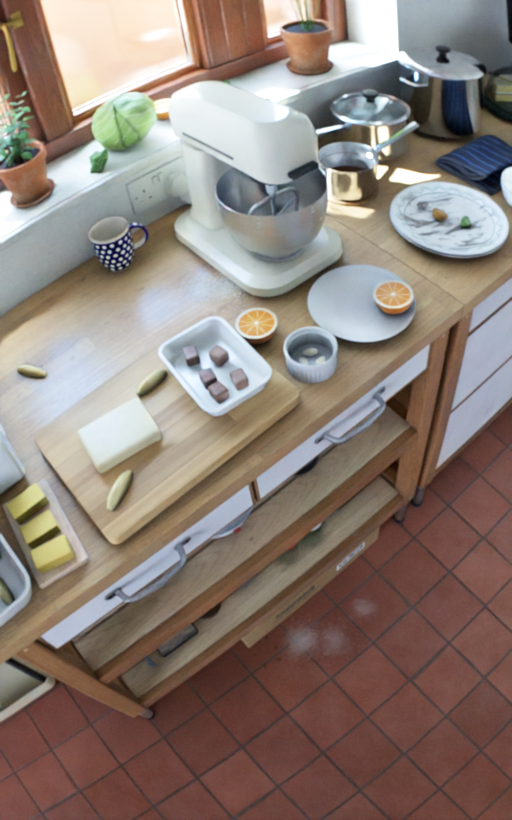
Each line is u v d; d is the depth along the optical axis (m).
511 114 1.500
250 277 1.160
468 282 1.143
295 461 1.097
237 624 1.540
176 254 1.281
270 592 1.579
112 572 0.900
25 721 1.603
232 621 1.546
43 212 1.163
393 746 1.464
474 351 1.351
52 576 0.889
